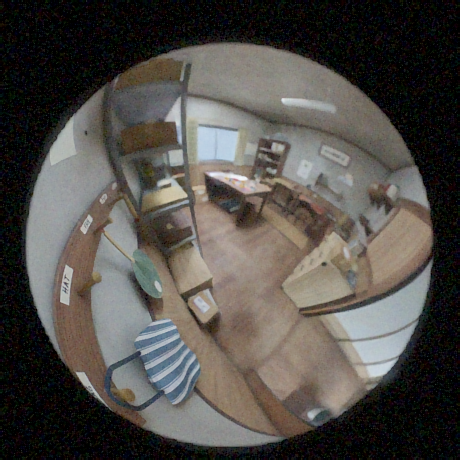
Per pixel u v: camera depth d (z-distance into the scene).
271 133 1.761
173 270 0.826
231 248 1.558
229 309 1.007
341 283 0.522
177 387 0.060
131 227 0.366
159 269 0.555
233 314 0.975
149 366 0.069
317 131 0.949
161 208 0.589
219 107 0.947
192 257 0.939
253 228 1.935
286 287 1.125
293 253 1.648
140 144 0.254
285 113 0.883
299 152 1.586
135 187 0.570
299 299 0.991
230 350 0.723
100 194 0.144
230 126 1.389
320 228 1.749
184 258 0.919
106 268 0.140
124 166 0.358
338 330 0.661
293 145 1.582
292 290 1.051
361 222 0.925
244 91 0.501
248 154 2.203
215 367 0.322
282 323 0.925
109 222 0.129
